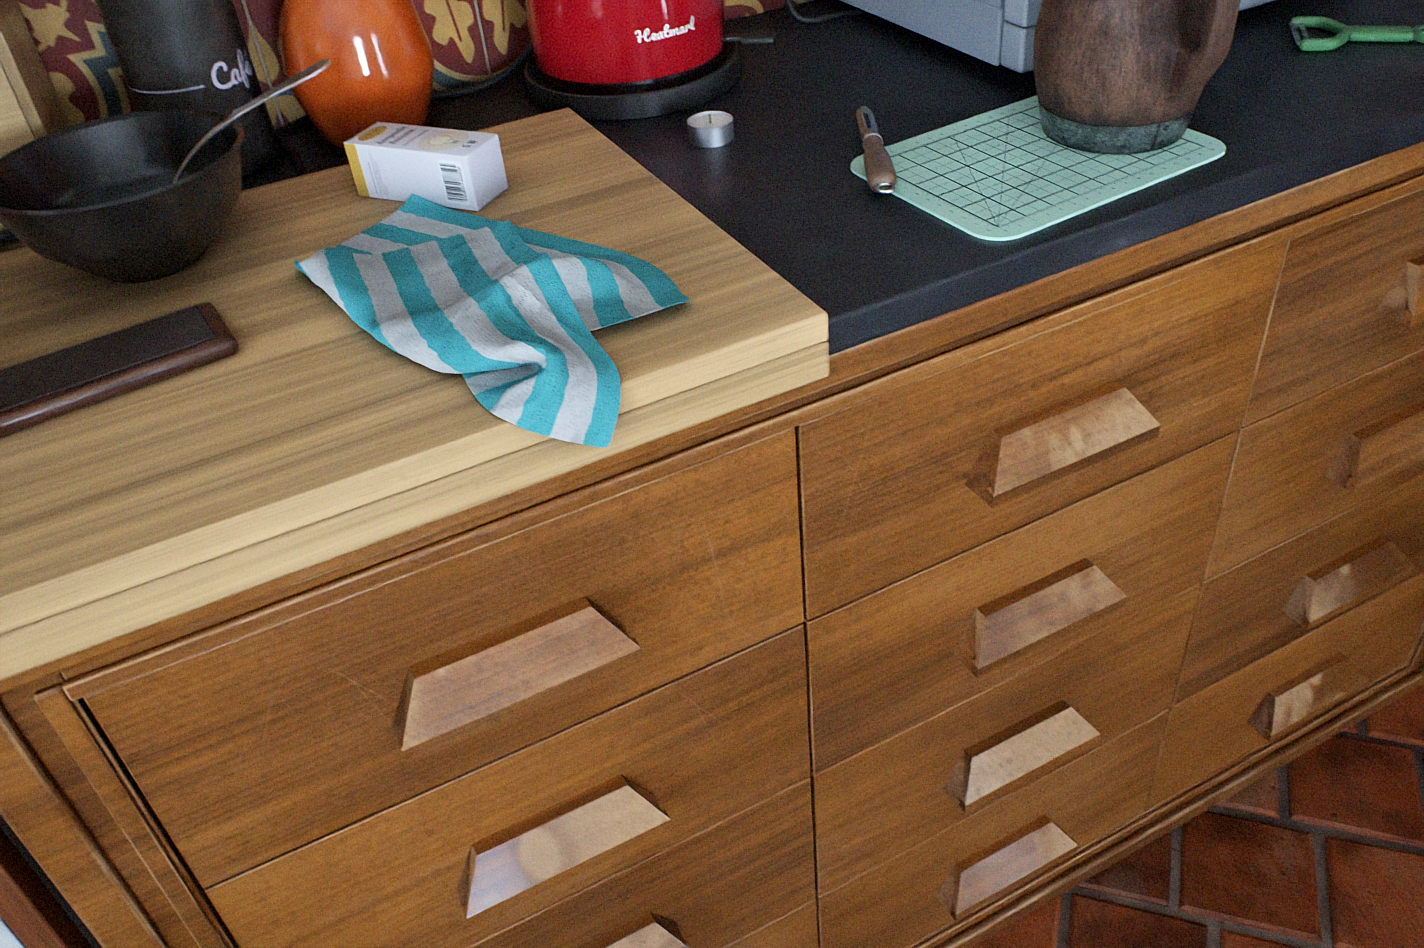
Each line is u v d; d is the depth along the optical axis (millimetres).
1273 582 1226
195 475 603
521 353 626
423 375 663
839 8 1204
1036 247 769
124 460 619
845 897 1150
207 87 915
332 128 972
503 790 828
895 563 903
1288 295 962
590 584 762
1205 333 935
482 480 629
